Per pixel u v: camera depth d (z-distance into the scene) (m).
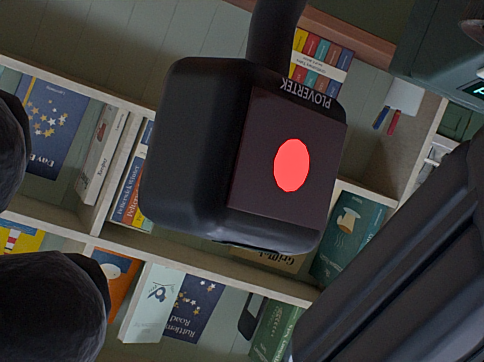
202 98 0.373
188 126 0.376
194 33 1.940
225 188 0.365
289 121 0.385
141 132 1.777
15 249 1.880
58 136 1.853
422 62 0.516
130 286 2.026
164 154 0.383
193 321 2.056
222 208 0.365
